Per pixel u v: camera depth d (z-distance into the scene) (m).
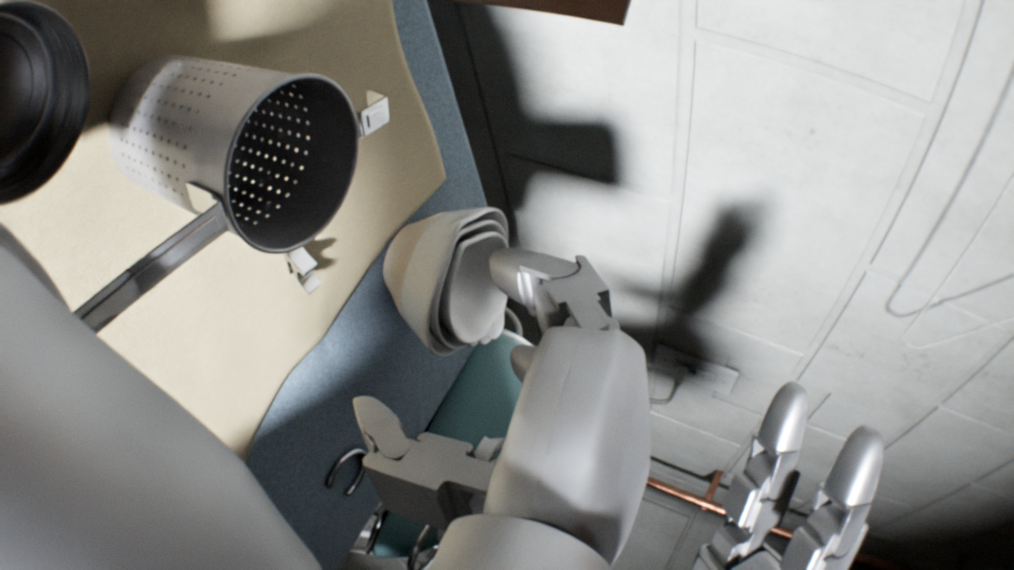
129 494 0.059
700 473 1.236
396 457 0.212
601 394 0.181
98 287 0.219
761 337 0.689
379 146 0.367
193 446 0.074
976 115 0.301
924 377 0.554
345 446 0.446
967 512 0.733
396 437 0.222
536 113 0.577
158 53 0.209
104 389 0.062
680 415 1.015
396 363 0.477
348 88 0.321
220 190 0.166
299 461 0.397
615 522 0.175
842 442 0.783
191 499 0.069
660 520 1.490
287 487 0.392
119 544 0.055
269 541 0.082
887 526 0.962
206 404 0.299
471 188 0.491
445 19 0.528
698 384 0.878
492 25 0.506
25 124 0.164
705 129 0.479
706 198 0.547
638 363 0.203
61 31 0.143
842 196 0.445
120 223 0.221
